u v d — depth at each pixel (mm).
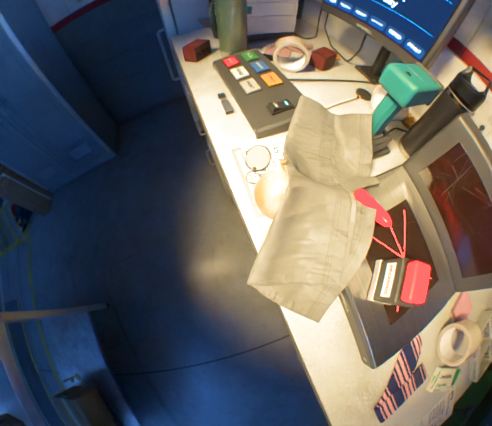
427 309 205
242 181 331
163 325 1016
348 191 264
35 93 578
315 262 260
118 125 1569
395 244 246
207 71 447
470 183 166
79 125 983
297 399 824
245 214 312
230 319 1036
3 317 277
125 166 1400
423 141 281
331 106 390
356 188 270
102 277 1109
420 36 177
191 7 503
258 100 368
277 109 344
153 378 878
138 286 1097
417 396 167
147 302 1064
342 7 288
